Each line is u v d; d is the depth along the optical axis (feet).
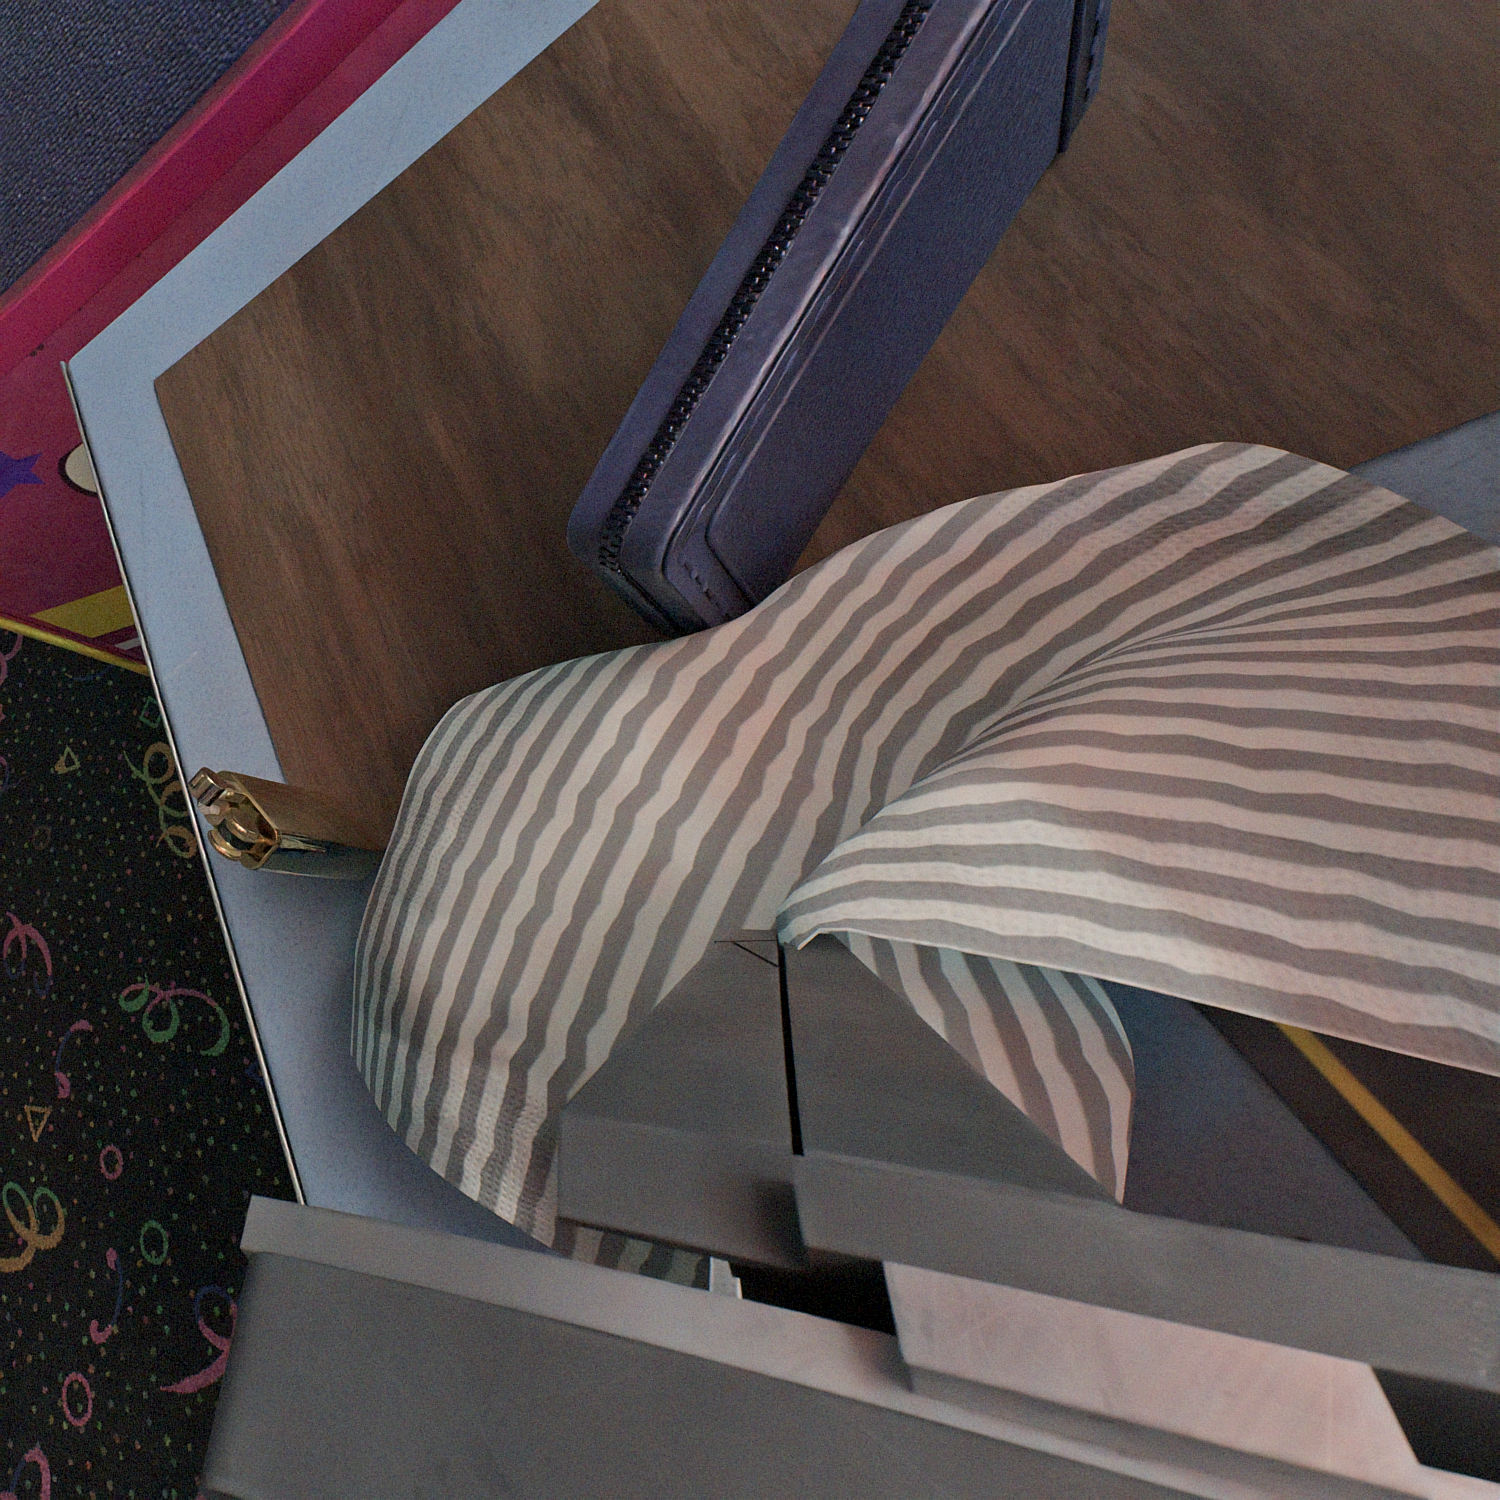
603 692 0.802
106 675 5.359
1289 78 0.772
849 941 0.613
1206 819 0.565
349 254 1.207
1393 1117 0.652
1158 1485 0.249
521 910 0.782
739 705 0.761
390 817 1.027
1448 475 0.693
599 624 0.944
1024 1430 0.262
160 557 1.296
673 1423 0.281
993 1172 0.300
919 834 0.579
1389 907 0.542
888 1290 0.281
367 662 1.079
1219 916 0.537
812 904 0.564
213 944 4.611
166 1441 4.295
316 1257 0.343
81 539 2.471
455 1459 0.292
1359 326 0.724
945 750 0.777
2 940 5.414
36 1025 5.149
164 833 4.909
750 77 0.977
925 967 0.625
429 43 1.205
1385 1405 0.237
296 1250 0.347
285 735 1.122
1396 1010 0.520
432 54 1.199
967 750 0.634
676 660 0.780
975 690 0.779
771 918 0.706
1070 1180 0.297
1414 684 0.604
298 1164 1.023
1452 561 0.658
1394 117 0.740
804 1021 0.428
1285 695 0.605
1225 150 0.780
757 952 0.540
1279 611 0.675
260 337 1.264
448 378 1.093
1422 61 0.739
